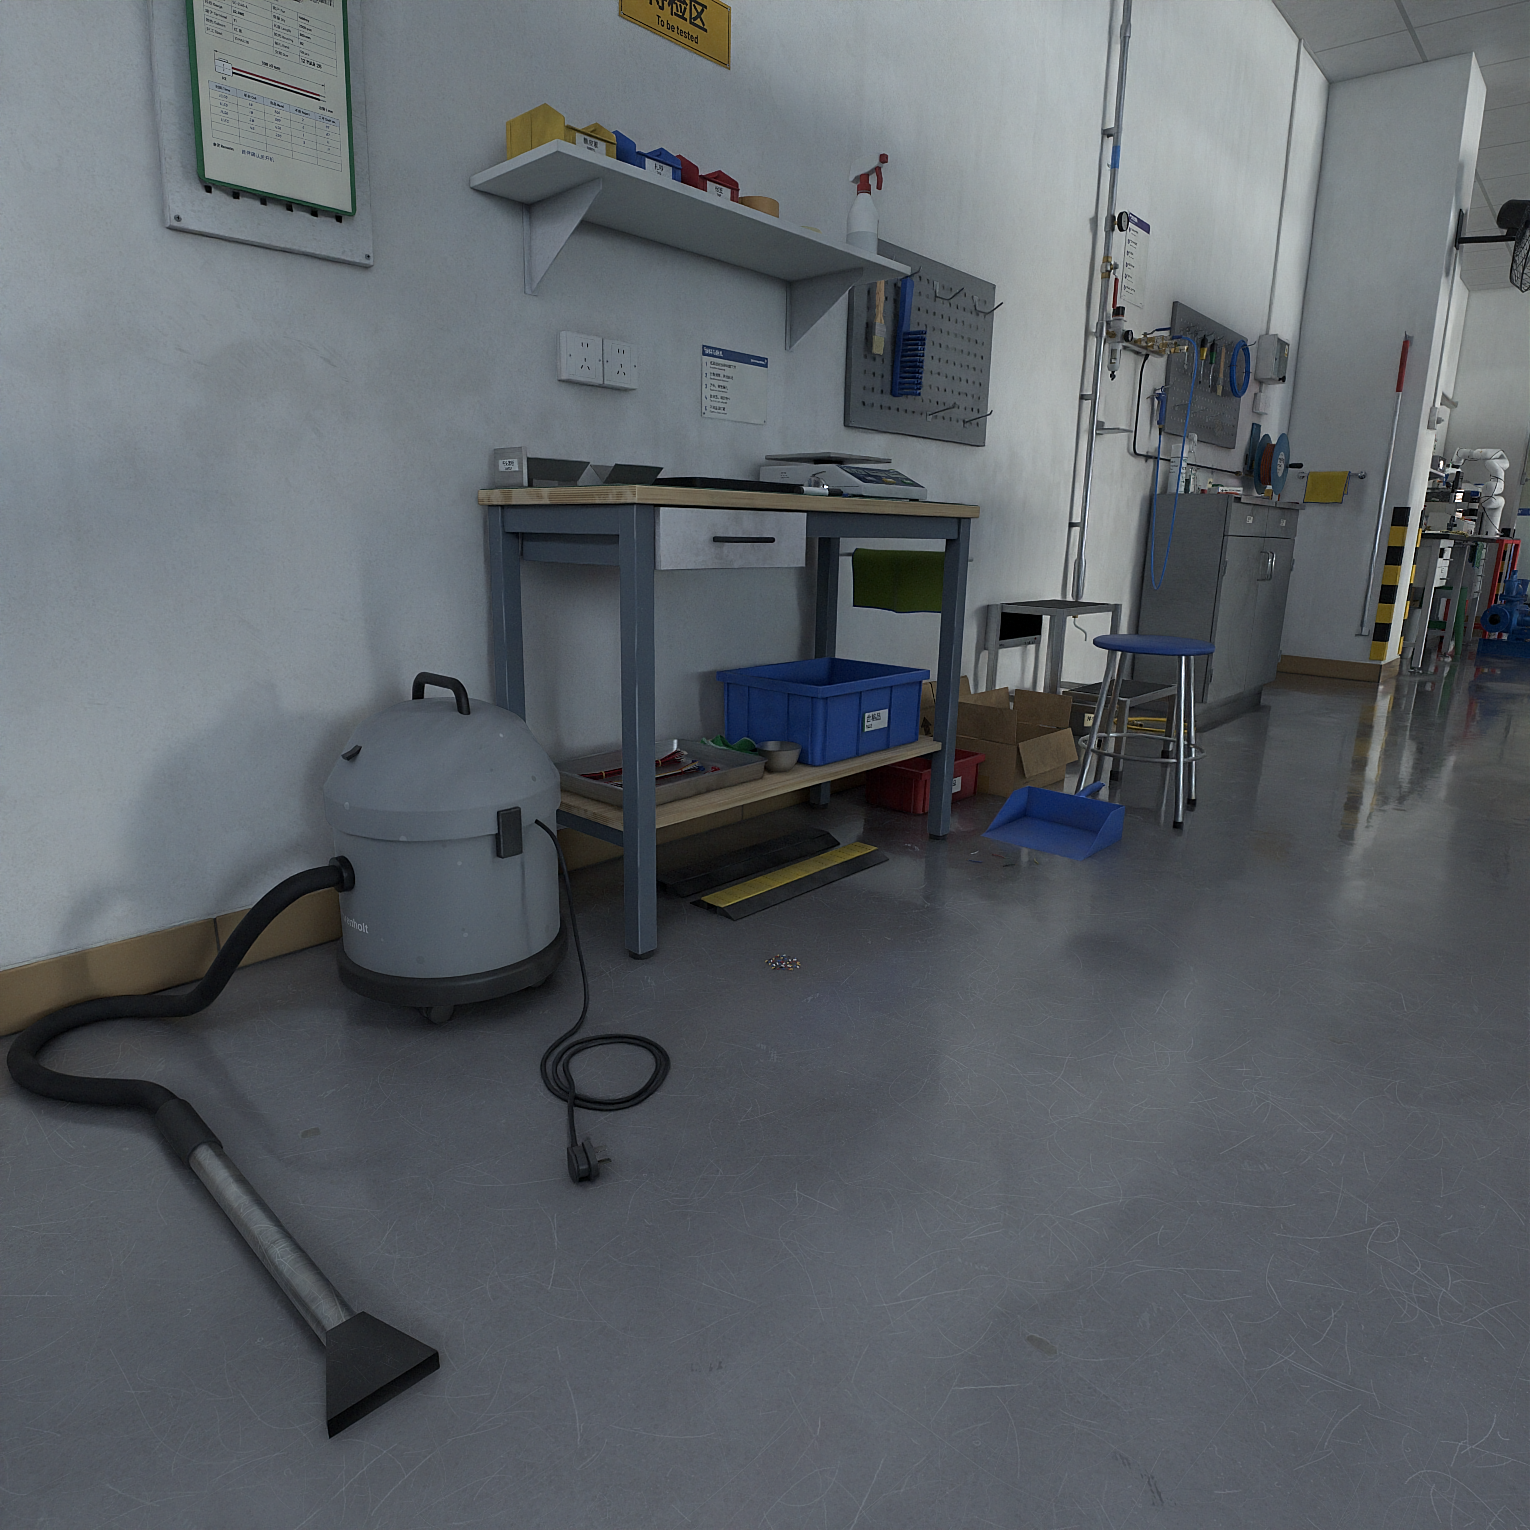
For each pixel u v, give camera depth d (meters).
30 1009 1.352
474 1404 0.793
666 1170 1.099
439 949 1.352
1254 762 3.178
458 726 1.352
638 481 1.883
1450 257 4.659
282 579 1.515
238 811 1.529
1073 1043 1.391
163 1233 0.975
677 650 2.168
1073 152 3.032
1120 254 3.388
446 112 1.563
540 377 1.786
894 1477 0.737
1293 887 2.032
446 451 1.678
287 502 1.498
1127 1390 0.817
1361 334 4.862
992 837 2.333
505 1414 0.785
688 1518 0.702
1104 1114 1.219
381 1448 0.750
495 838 1.351
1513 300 8.320
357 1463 0.737
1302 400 5.100
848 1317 0.894
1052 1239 0.998
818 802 2.545
